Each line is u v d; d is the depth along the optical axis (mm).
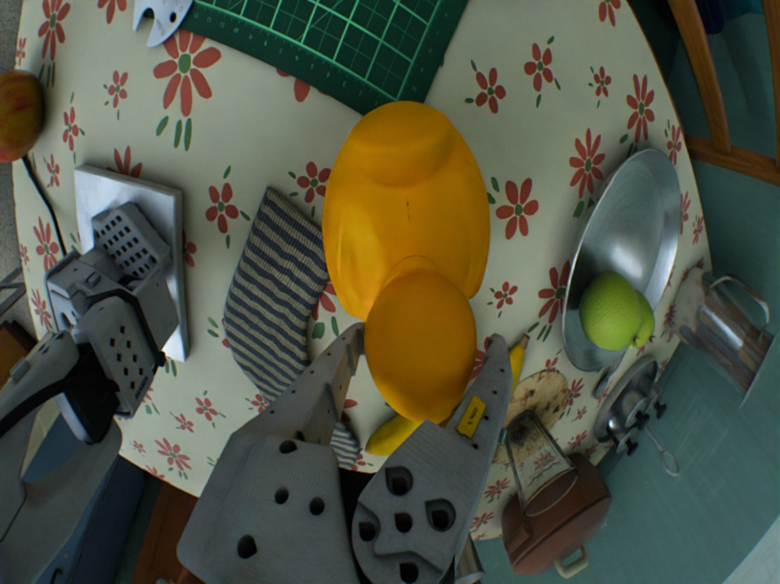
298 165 178
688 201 263
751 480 189
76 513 50
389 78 165
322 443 83
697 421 342
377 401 281
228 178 170
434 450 53
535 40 167
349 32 148
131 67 113
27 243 114
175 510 1131
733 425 260
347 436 280
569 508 361
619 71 182
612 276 232
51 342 56
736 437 247
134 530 907
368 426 295
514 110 188
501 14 157
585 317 251
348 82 161
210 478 51
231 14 124
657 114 204
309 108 165
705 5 234
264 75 149
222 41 130
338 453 296
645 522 377
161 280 140
